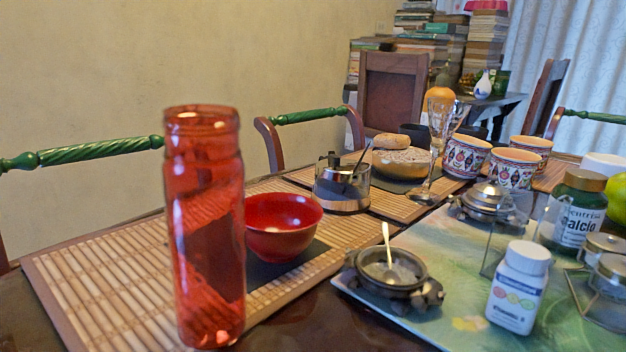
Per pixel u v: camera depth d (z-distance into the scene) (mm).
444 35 1863
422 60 1621
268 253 455
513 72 2404
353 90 2137
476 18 2081
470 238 565
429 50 1846
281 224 539
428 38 1834
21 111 1144
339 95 2214
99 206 1392
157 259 482
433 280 417
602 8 2037
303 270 474
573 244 520
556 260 517
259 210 531
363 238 558
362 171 617
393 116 1843
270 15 1703
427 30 2019
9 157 1154
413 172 759
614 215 640
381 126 1911
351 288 436
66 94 1216
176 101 1494
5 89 1102
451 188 771
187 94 1519
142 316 385
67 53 1187
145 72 1376
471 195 608
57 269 452
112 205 1426
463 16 2082
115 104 1332
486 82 1811
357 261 436
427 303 391
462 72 2199
